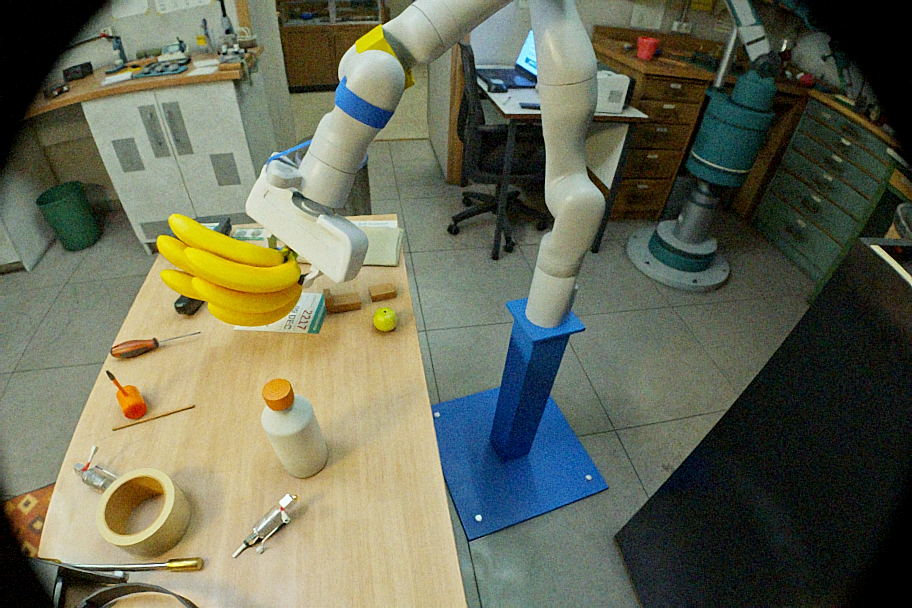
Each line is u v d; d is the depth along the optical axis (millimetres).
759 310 2016
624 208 2479
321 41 3927
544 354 1002
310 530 475
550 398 1557
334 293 778
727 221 2672
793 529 598
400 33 482
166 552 441
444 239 2315
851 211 1930
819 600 535
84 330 1697
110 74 1687
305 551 458
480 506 1256
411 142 3309
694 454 836
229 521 475
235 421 573
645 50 1961
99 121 1578
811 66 2343
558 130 661
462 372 1642
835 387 524
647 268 2147
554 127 658
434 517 495
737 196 2714
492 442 1406
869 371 472
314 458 503
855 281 482
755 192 2561
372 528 482
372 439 565
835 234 2047
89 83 1599
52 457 1264
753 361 1759
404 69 499
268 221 602
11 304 1792
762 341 1854
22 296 1837
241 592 421
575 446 1417
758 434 668
